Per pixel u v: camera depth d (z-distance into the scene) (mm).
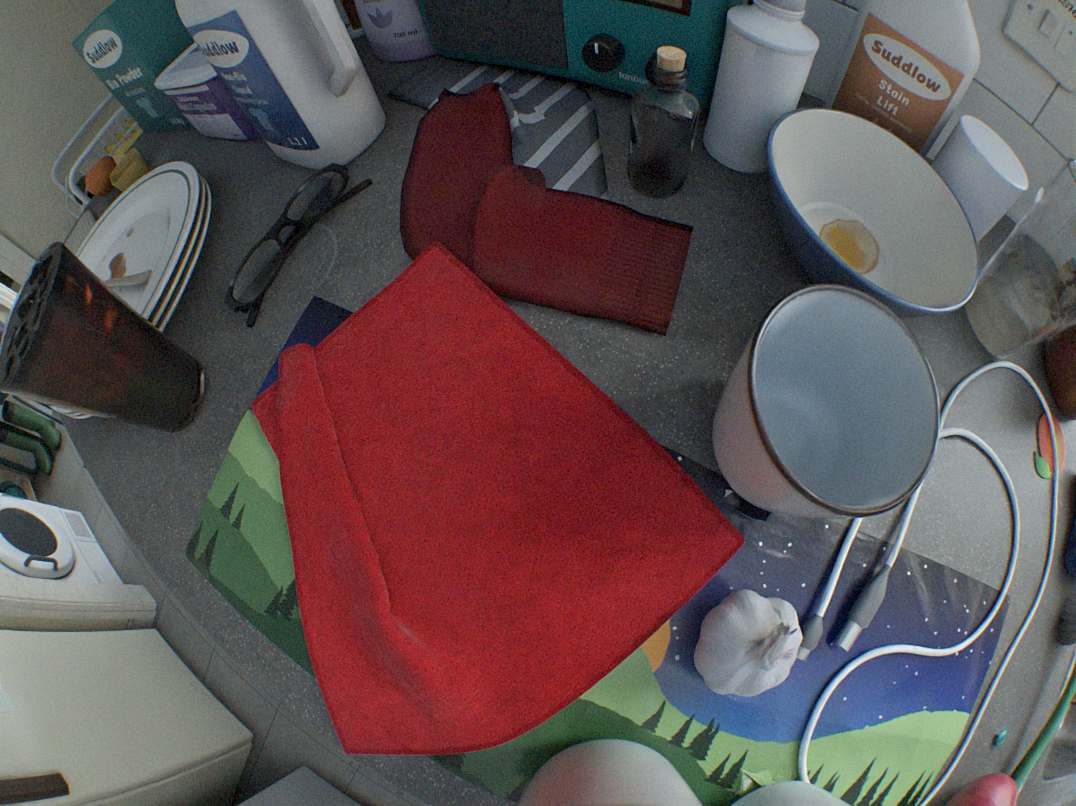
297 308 274
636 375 232
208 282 299
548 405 230
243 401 258
